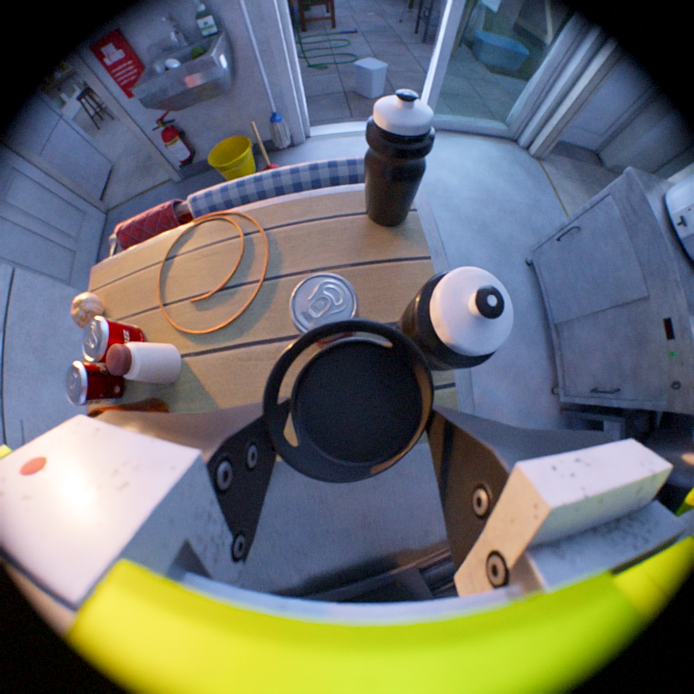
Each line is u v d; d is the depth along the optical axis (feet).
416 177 0.750
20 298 1.816
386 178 0.754
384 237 1.102
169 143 3.204
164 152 3.641
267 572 0.947
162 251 1.134
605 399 2.491
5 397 1.535
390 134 0.574
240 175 4.172
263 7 1.591
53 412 2.233
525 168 4.453
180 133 3.334
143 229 1.212
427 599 0.832
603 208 2.012
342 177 1.241
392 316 1.062
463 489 0.169
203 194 1.184
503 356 3.989
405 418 0.306
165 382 0.996
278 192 1.267
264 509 0.991
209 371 1.055
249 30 1.766
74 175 3.568
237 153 4.198
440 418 0.248
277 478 1.008
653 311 1.646
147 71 1.686
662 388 1.615
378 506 0.985
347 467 0.291
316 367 0.316
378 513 0.981
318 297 0.767
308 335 0.222
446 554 0.886
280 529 0.978
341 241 1.104
